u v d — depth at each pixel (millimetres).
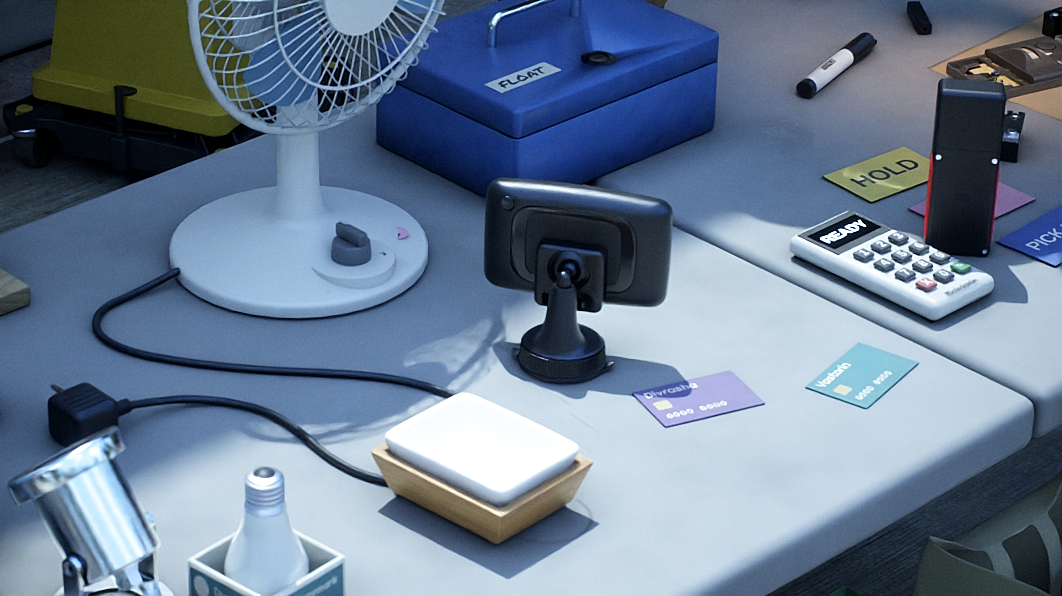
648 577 2062
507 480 2114
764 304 2405
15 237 2473
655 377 2300
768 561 2099
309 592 1979
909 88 2773
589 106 2548
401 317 2372
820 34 2876
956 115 2424
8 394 2253
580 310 2301
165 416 2231
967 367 2340
